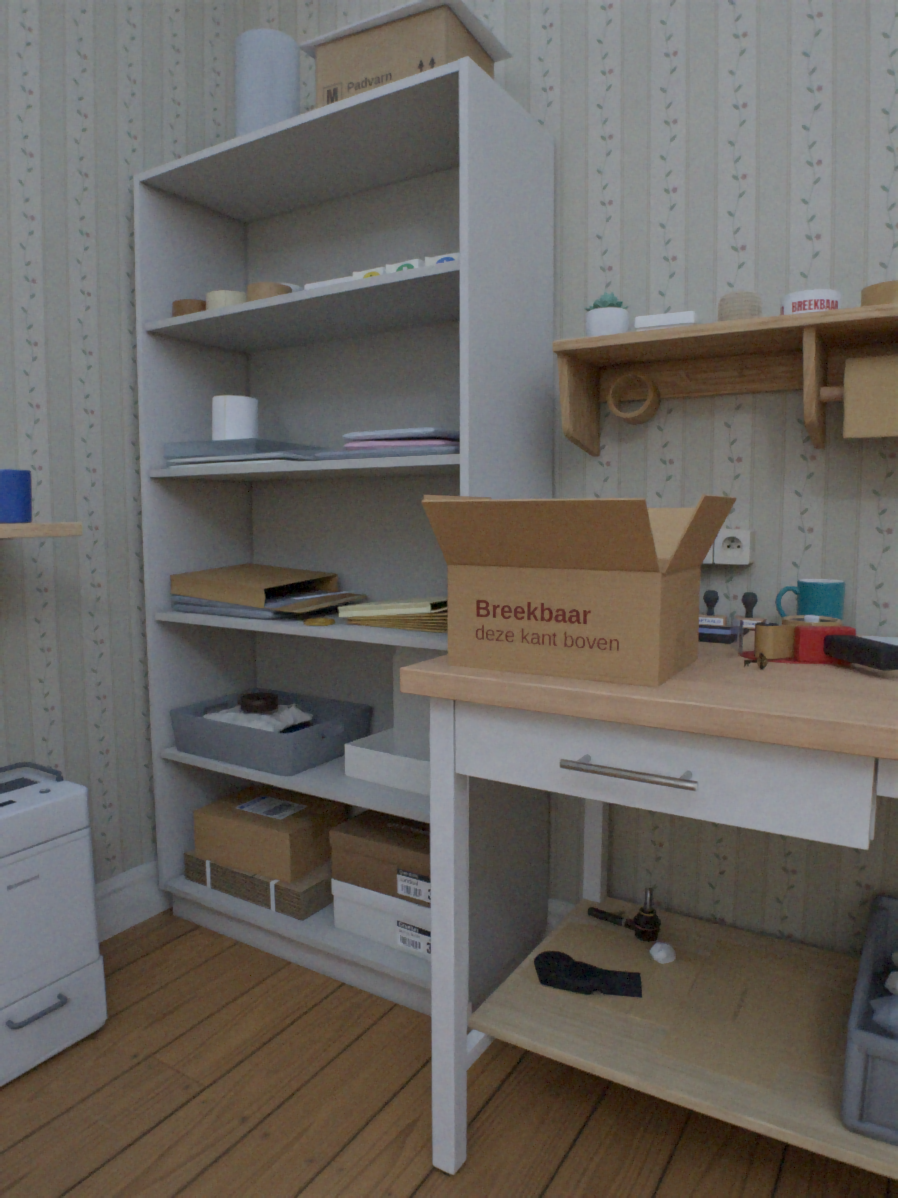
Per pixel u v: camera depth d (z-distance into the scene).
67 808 1.452
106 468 1.844
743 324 1.289
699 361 1.524
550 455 1.696
